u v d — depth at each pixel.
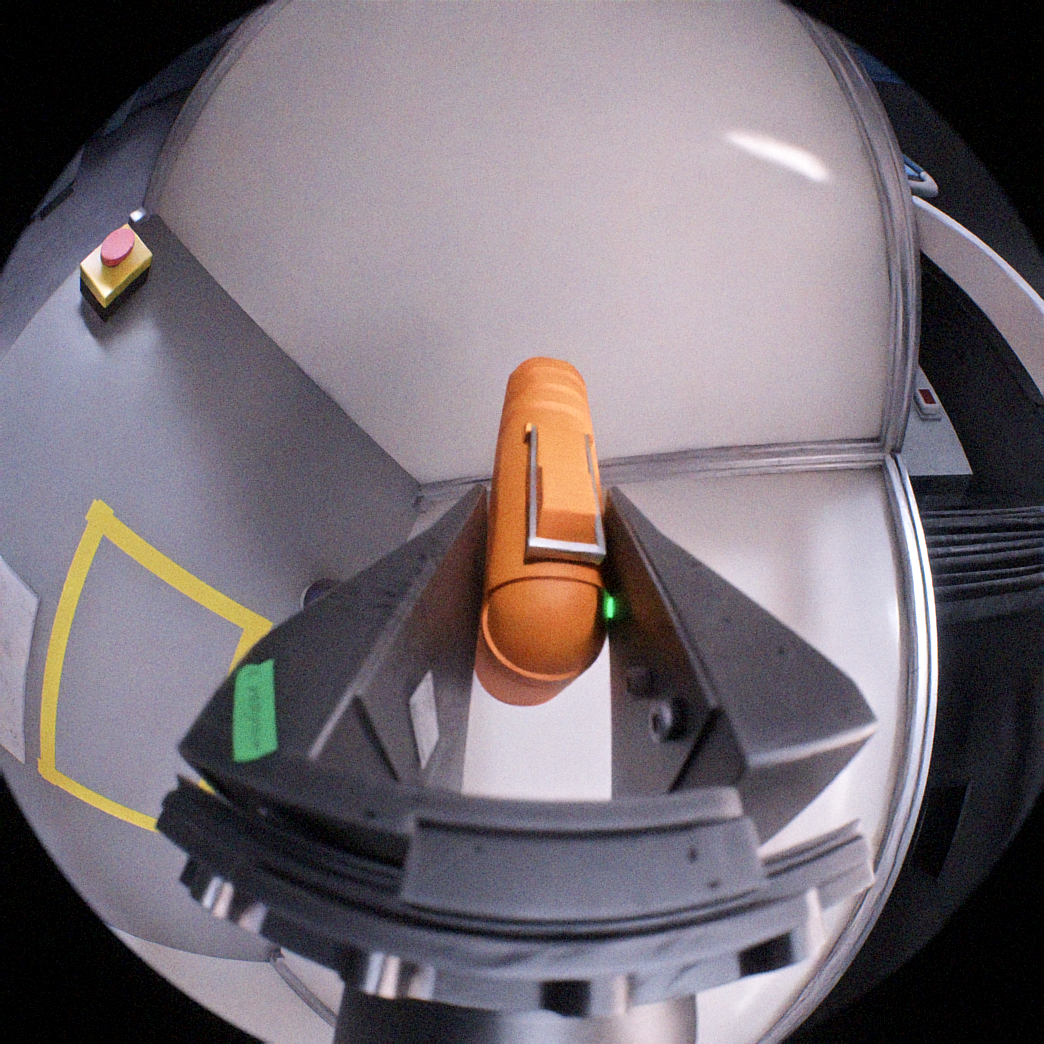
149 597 0.241
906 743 0.132
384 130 0.148
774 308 0.201
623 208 0.181
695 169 0.141
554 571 0.081
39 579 0.124
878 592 0.205
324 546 0.424
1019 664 0.440
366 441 0.478
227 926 0.159
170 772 0.212
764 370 0.247
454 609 0.073
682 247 0.192
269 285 0.284
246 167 0.158
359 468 0.469
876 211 0.100
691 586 0.055
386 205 0.206
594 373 0.309
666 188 0.159
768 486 0.306
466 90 0.121
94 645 0.176
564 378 0.128
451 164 0.173
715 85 0.083
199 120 0.087
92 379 0.172
